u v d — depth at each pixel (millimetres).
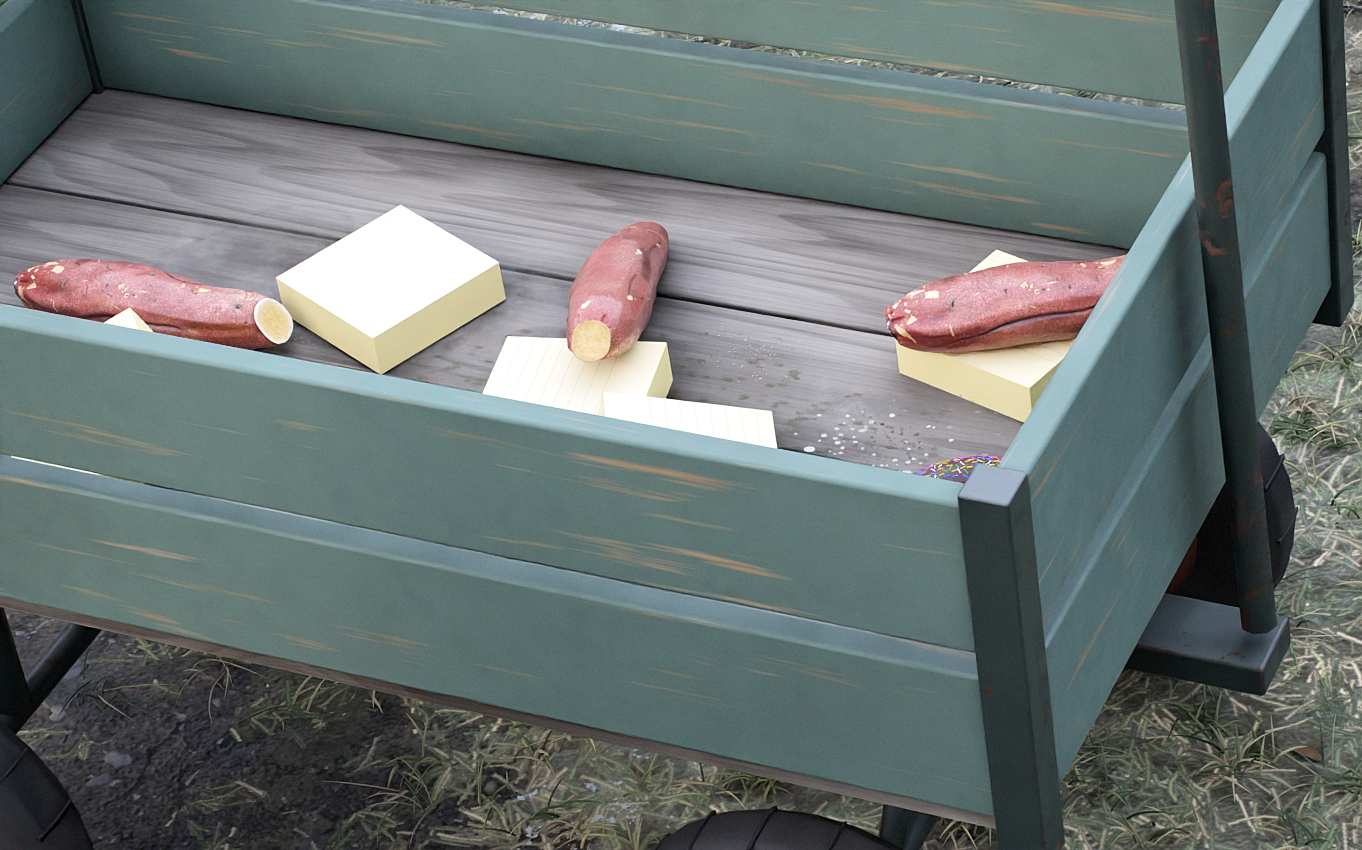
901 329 2387
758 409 2435
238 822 2675
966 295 2386
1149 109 2455
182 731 2755
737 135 2592
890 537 2029
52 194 2722
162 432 2222
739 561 2087
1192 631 2341
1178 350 2197
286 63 2727
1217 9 2371
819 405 2430
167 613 2319
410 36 2662
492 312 2549
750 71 2555
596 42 2597
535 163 2678
